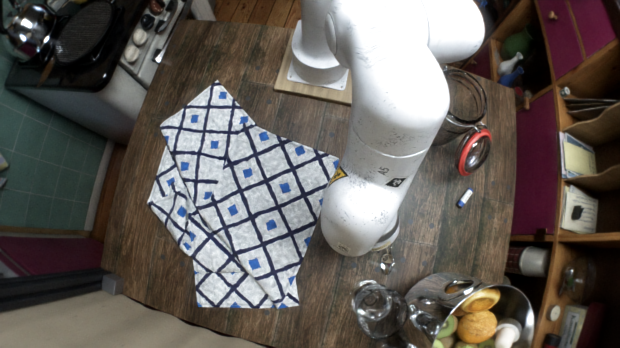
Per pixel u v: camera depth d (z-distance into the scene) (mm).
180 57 640
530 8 729
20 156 757
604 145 489
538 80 828
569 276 454
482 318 390
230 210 553
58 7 621
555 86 570
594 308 371
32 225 861
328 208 295
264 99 614
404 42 185
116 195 577
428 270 544
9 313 242
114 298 495
